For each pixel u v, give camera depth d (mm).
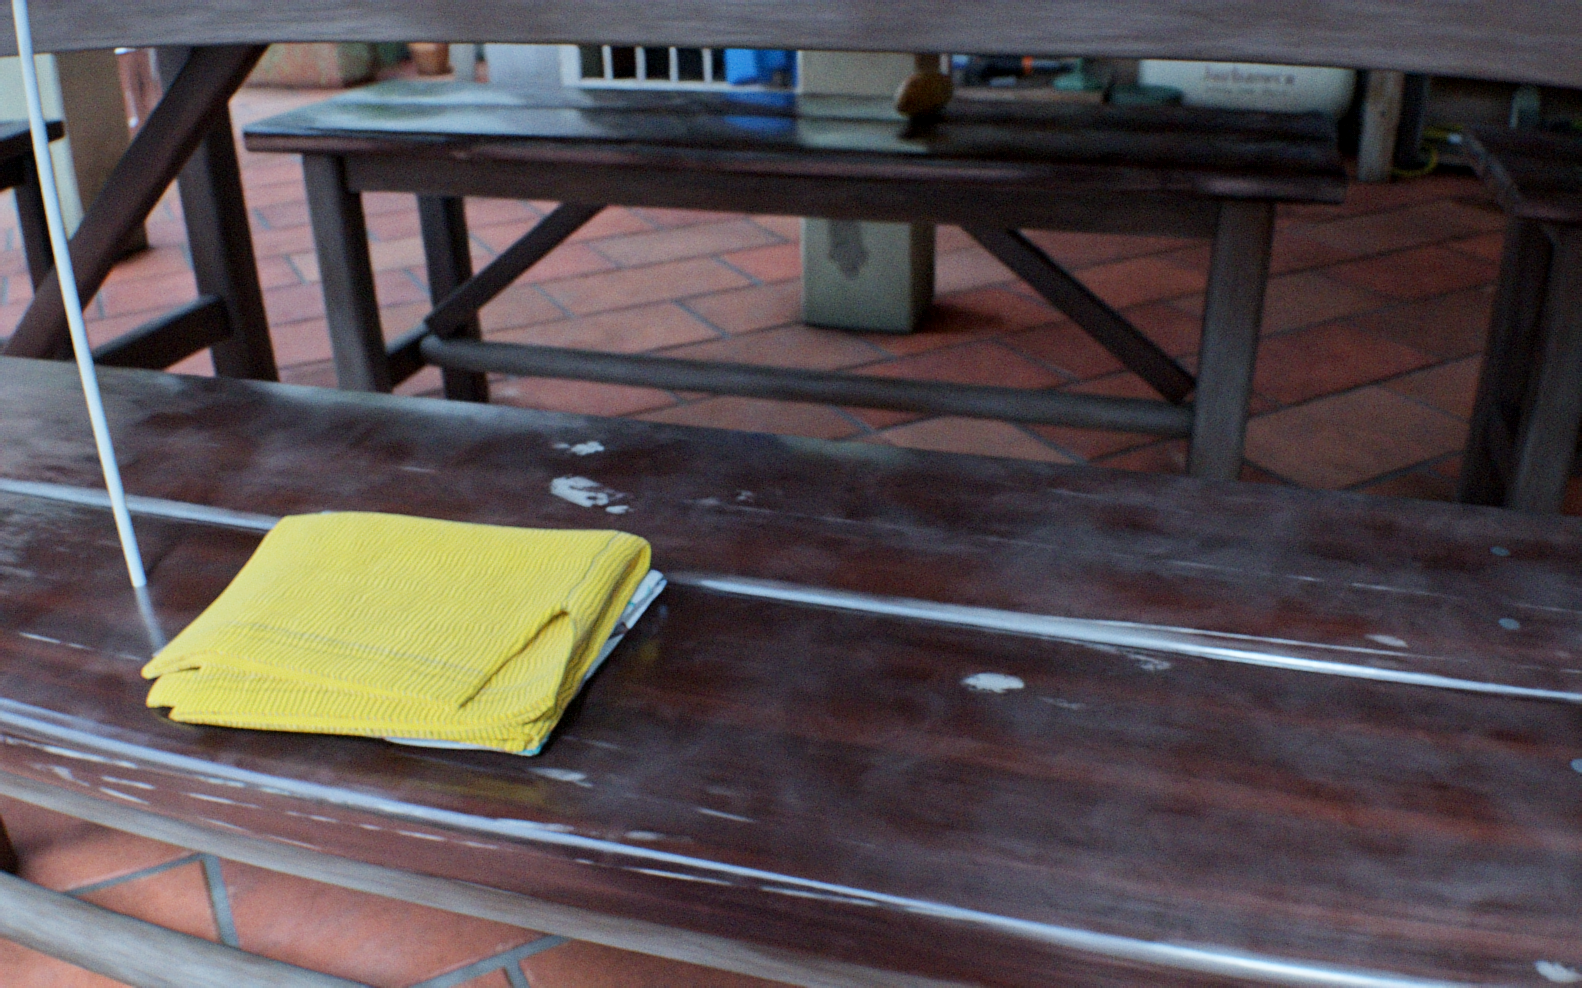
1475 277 2429
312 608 490
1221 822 410
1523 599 526
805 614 525
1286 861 394
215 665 465
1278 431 1802
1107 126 1412
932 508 607
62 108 2459
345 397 741
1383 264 2503
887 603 536
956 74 3515
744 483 634
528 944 980
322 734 458
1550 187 1170
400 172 1516
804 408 1900
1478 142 1357
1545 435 1270
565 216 1606
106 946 774
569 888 418
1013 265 1479
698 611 528
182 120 1136
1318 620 515
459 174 1496
